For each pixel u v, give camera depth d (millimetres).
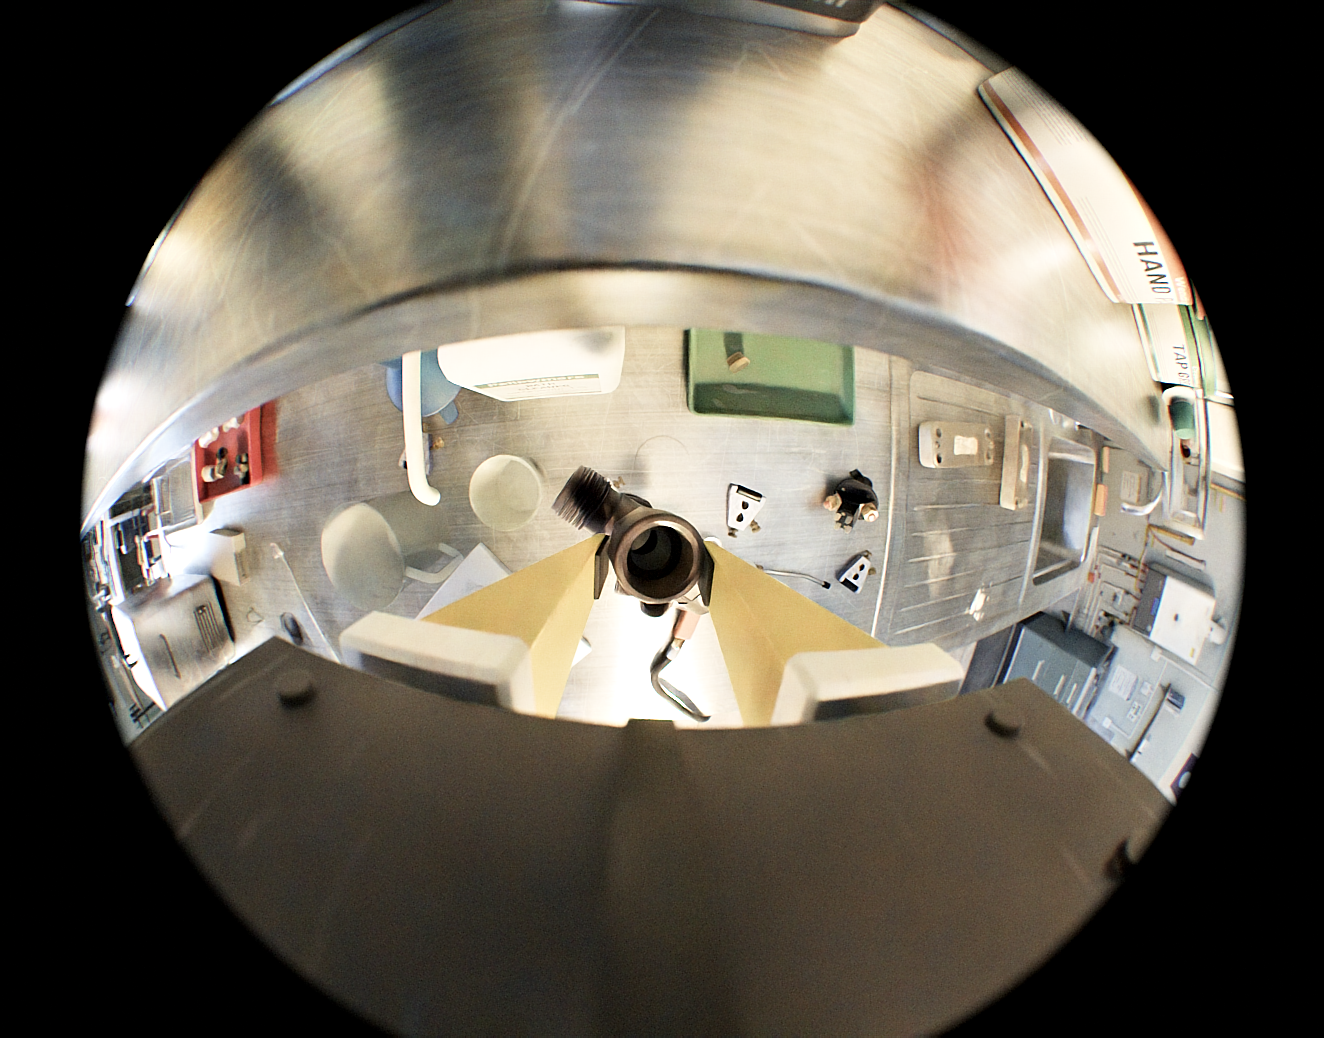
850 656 53
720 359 422
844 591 522
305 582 404
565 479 434
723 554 137
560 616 79
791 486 474
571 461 431
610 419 426
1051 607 1874
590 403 419
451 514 423
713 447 449
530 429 416
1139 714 651
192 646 246
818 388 445
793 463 467
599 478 163
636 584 134
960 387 486
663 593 137
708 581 132
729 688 531
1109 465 1230
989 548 568
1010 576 606
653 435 437
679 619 481
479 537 434
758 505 462
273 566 387
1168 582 583
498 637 52
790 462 466
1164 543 706
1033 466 553
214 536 316
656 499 454
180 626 222
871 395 461
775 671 61
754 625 77
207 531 336
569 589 88
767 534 483
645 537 194
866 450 478
